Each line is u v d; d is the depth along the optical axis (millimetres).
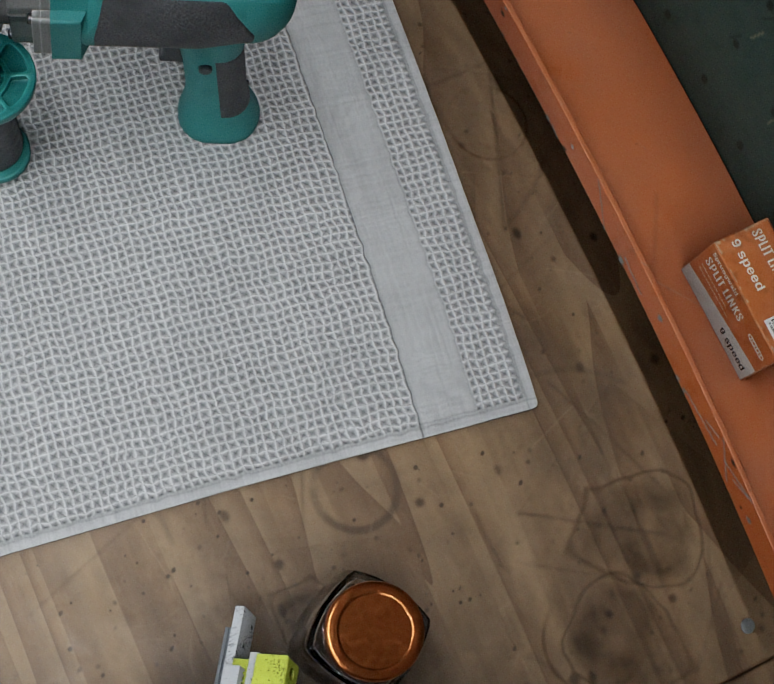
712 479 924
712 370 784
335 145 948
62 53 790
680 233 798
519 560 908
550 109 810
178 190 937
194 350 919
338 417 916
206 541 901
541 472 919
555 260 945
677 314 789
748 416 781
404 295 932
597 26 819
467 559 907
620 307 941
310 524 906
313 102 953
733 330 767
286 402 916
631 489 920
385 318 928
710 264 759
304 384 918
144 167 939
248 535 903
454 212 943
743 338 760
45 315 919
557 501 916
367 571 903
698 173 806
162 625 891
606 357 935
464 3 976
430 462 916
